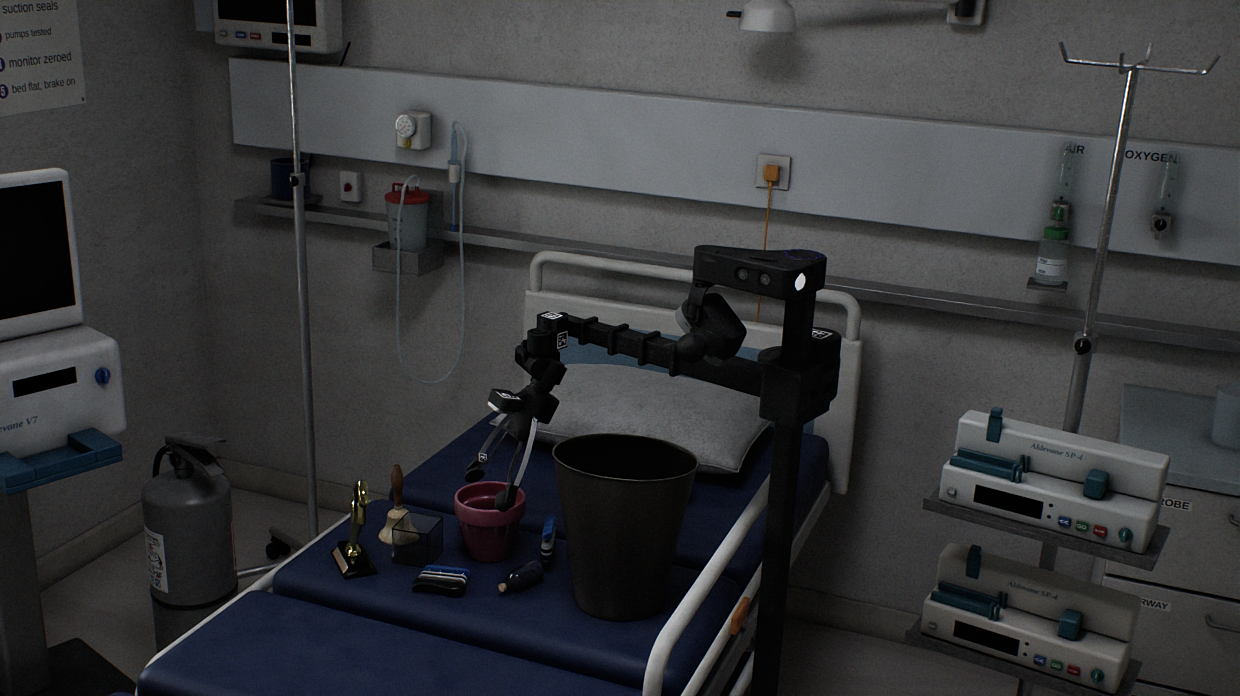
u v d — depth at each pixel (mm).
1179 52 2853
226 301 4101
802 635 3570
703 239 3419
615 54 3353
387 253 3549
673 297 3504
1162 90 2890
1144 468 2164
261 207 3831
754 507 2242
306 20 3511
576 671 2239
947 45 3035
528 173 3477
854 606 3568
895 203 3125
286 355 4076
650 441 2383
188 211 3980
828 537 3548
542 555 2498
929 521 3421
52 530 3653
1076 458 2223
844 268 3296
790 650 3494
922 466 3381
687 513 2751
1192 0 2813
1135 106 2921
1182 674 2751
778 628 2213
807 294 1963
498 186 3603
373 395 3994
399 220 3499
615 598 2301
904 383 3330
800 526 3000
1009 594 2360
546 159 3444
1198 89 2862
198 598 2963
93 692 2972
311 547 2548
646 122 3305
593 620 2323
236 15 3591
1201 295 2991
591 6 3338
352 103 3619
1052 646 2272
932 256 3201
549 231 3586
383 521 2661
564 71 3422
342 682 2109
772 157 3197
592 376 3124
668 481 2217
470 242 3595
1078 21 2912
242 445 4263
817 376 2059
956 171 3047
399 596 2379
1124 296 3057
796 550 2981
